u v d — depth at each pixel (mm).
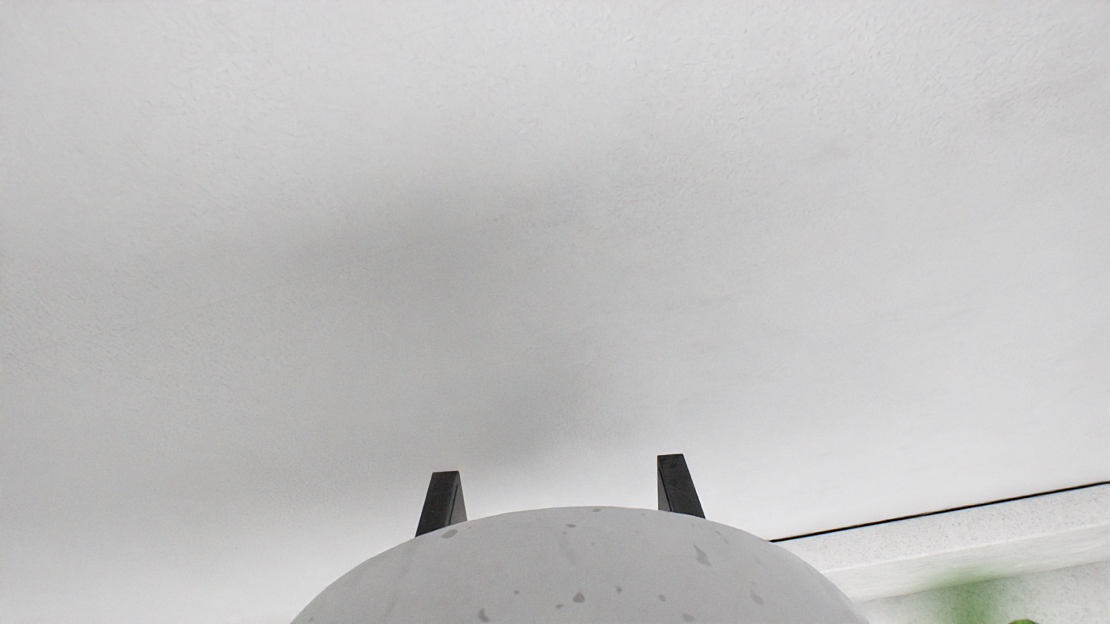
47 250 122
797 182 132
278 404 175
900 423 236
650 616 51
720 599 54
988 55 113
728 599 54
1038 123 127
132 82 98
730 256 148
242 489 214
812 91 114
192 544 247
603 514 65
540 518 65
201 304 139
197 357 154
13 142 103
